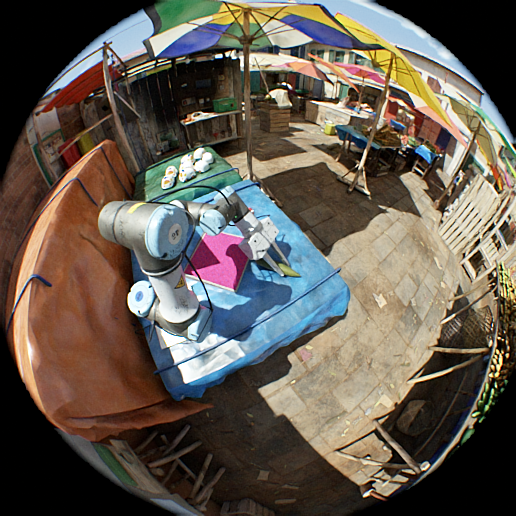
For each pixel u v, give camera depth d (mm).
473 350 365
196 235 697
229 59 1545
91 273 386
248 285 581
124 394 226
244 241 496
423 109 1560
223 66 1611
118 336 382
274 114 3078
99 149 608
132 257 631
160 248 181
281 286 581
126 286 570
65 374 97
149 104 1581
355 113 3268
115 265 568
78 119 753
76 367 144
